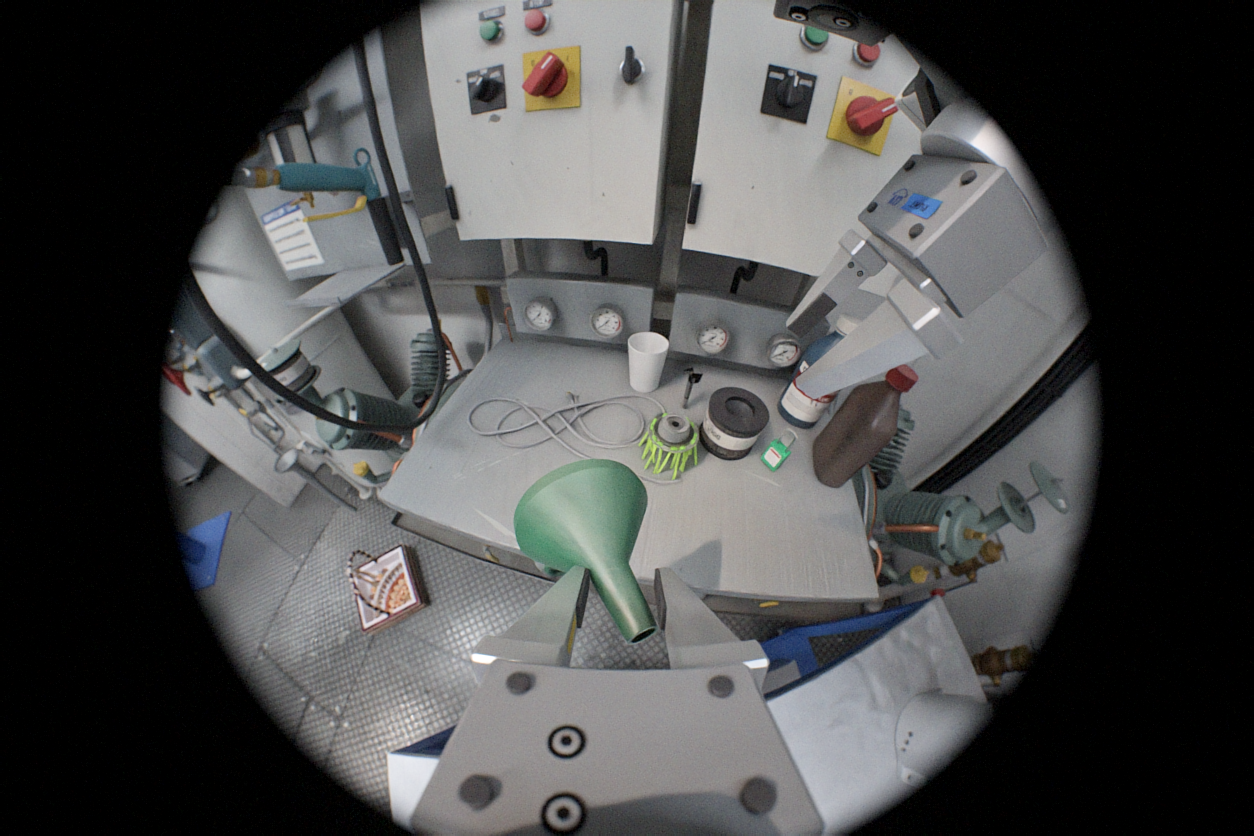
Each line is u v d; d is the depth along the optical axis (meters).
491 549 0.915
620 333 0.565
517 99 0.217
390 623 0.847
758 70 0.169
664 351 0.491
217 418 0.693
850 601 0.328
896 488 0.657
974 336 0.517
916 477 0.965
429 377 0.743
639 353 0.486
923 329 0.069
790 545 0.365
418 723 0.640
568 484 0.141
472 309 0.805
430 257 0.399
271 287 0.450
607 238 0.340
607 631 0.972
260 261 0.398
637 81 0.197
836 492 0.424
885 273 0.286
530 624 0.087
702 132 0.228
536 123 0.239
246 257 0.361
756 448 0.482
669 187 0.387
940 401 0.697
